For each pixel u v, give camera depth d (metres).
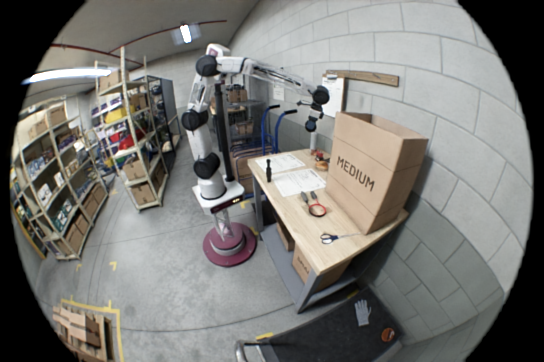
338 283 1.089
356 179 0.614
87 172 2.949
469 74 0.166
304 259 1.018
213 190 1.123
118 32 0.905
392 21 0.361
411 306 0.604
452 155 0.395
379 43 0.520
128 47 1.647
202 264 1.417
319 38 0.899
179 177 2.790
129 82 1.192
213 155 1.092
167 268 1.325
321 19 0.770
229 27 2.485
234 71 0.701
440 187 0.485
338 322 0.794
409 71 0.457
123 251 1.380
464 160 0.337
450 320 0.263
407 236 0.704
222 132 1.122
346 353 0.580
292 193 0.860
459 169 0.371
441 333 0.274
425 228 0.584
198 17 1.651
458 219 0.388
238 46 2.910
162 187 2.354
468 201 0.334
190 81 4.332
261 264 1.447
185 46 3.165
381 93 0.674
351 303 0.898
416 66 0.407
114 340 0.464
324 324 0.799
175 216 1.960
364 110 0.833
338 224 0.671
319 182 0.937
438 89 0.358
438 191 0.499
